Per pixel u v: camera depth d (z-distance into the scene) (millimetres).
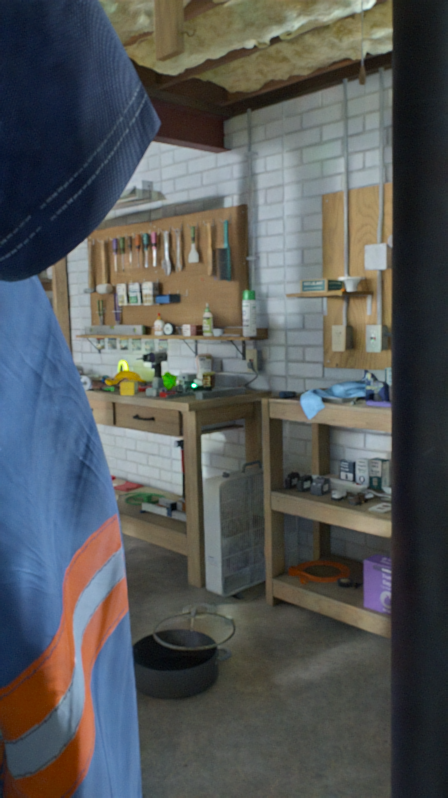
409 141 267
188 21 2489
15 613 275
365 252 2951
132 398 3399
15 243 242
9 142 230
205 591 3254
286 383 3450
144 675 2368
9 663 272
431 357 273
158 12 1305
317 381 3305
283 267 3389
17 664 274
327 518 2793
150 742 2123
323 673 2496
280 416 2918
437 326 271
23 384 319
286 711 2267
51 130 239
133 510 3746
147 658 2605
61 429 360
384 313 2979
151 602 3147
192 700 2346
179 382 3890
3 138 229
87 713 319
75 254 4671
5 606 272
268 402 2957
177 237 3821
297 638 2766
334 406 2707
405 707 295
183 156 3812
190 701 2340
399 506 288
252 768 1990
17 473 299
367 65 3121
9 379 307
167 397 3288
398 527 290
